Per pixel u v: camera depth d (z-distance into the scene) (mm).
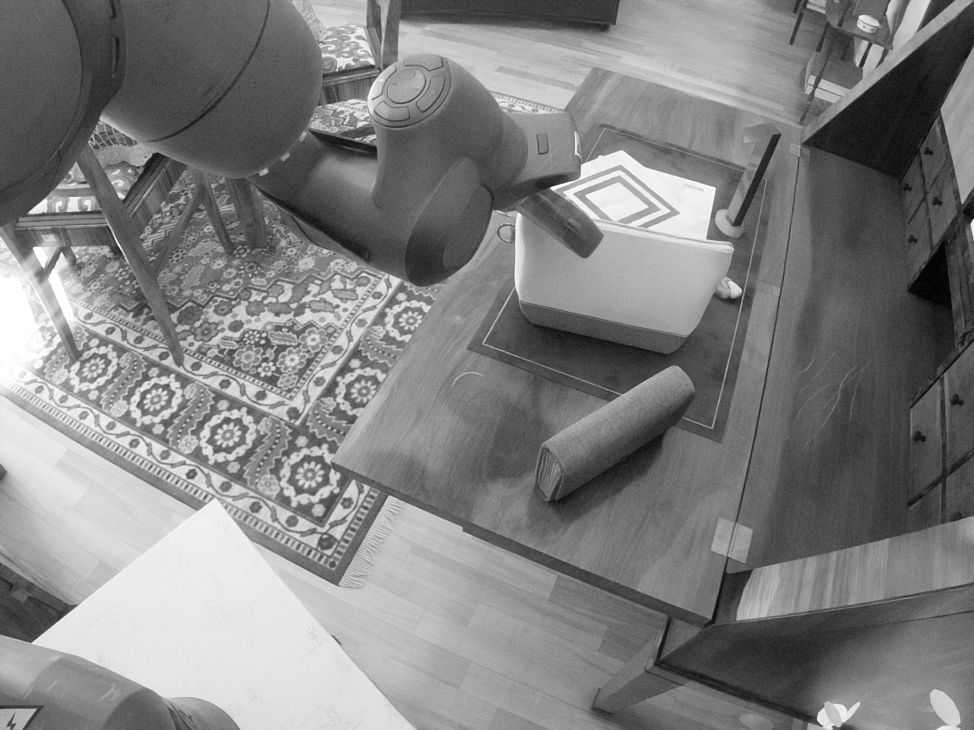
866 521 695
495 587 1438
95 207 1428
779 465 739
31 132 154
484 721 1264
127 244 1438
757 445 755
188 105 268
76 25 158
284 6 289
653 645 865
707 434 762
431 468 727
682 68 2899
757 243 971
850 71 2575
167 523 1496
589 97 1209
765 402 792
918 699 576
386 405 775
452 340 837
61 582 1386
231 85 275
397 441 747
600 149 1101
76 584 1387
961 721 579
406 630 1374
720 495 714
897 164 1093
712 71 2903
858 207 1046
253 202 1900
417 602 1412
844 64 2613
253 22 266
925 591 428
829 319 882
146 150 1476
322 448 1630
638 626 1389
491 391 792
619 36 3072
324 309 1907
